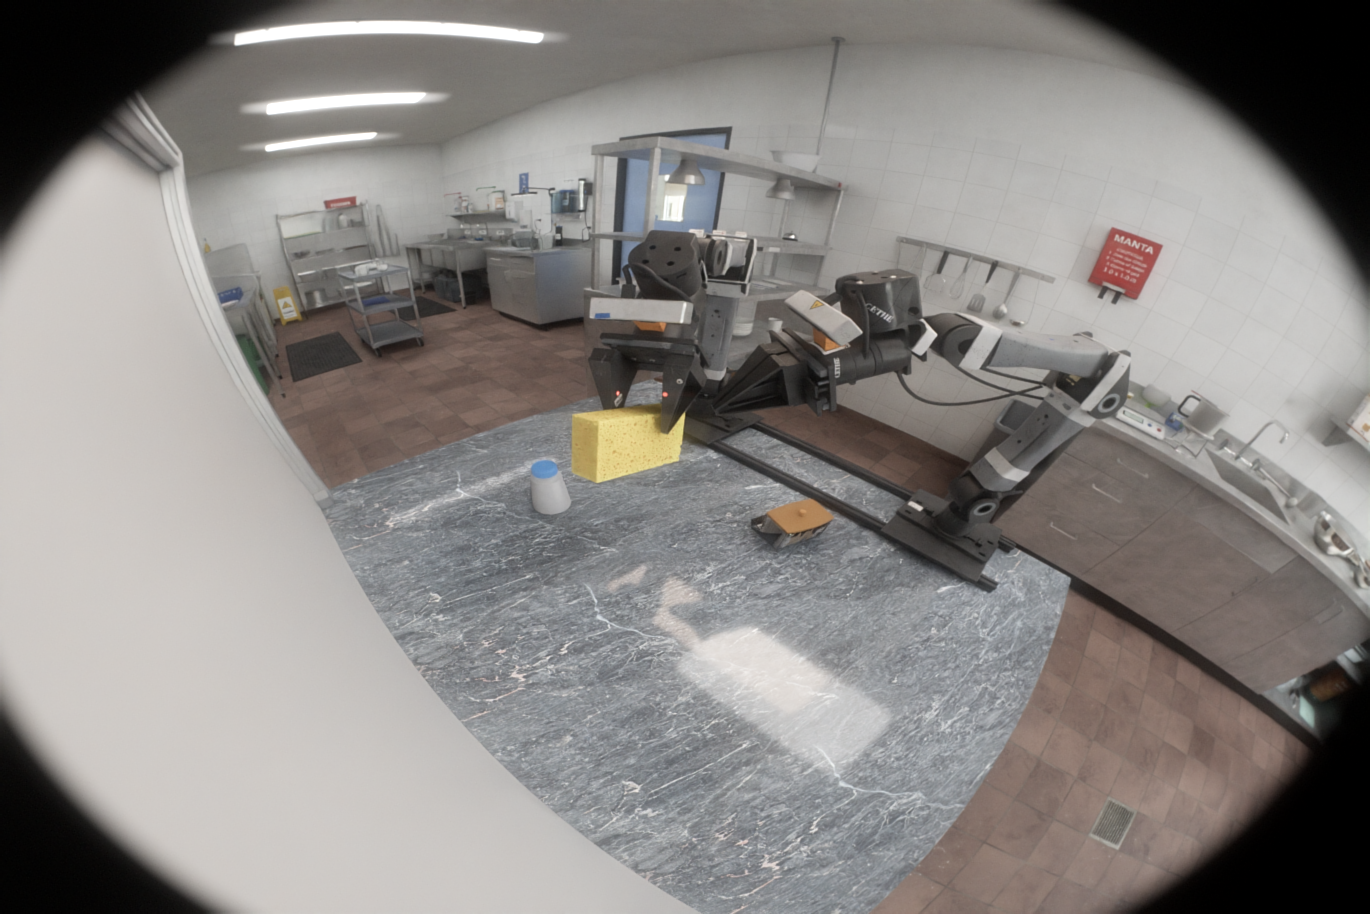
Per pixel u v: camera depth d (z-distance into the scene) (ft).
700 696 1.455
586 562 1.987
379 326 10.944
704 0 2.357
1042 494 4.473
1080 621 4.284
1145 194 2.565
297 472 1.937
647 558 2.037
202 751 0.199
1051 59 1.771
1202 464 2.969
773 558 2.084
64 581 0.169
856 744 1.273
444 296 15.138
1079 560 4.390
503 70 5.053
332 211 11.995
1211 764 1.891
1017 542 5.027
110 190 0.286
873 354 1.239
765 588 1.924
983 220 4.490
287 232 11.370
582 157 8.631
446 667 1.449
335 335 11.629
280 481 1.471
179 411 0.676
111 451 0.344
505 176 11.133
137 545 0.328
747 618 1.779
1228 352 2.924
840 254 6.479
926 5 1.549
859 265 6.385
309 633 0.741
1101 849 1.538
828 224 6.225
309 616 0.822
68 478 0.230
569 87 6.695
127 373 0.448
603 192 9.051
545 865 0.536
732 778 1.166
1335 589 1.429
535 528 2.145
